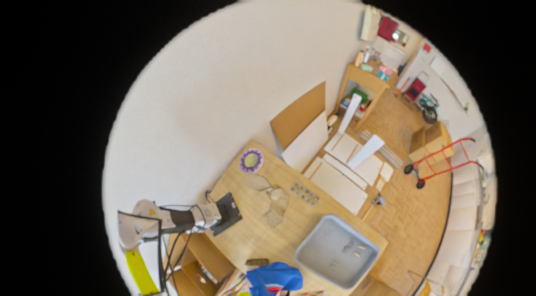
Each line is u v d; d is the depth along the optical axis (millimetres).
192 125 230
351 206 1114
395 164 1156
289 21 121
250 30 105
